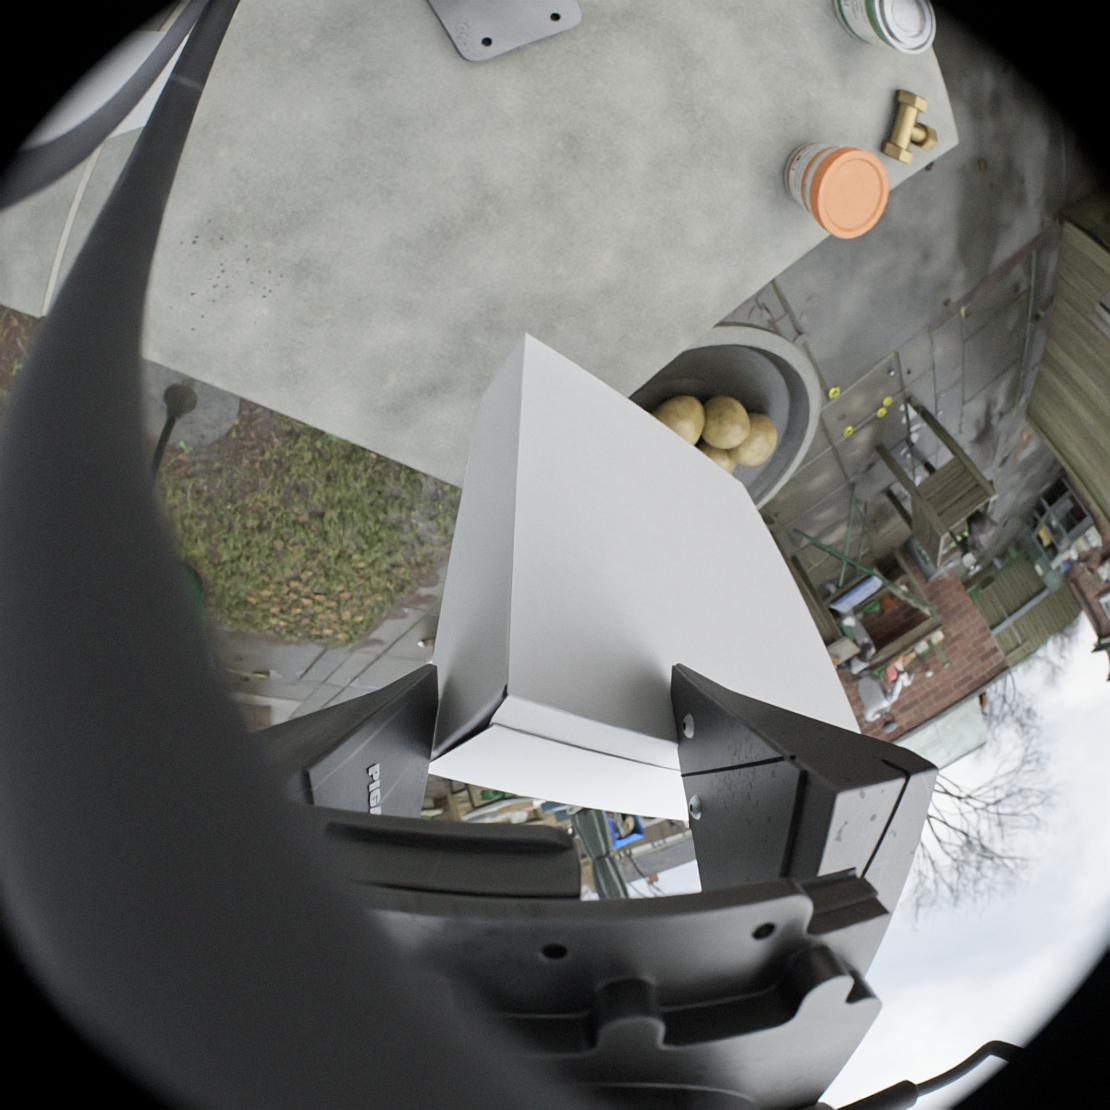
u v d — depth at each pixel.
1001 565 6.147
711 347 0.544
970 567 1.771
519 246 0.274
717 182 0.258
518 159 0.224
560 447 0.191
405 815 0.097
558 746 0.111
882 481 2.458
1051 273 1.254
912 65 0.161
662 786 0.136
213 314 0.237
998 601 6.157
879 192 0.227
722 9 0.147
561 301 0.318
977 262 1.201
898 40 0.127
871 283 1.256
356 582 1.806
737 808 0.080
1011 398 2.113
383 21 0.130
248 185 0.182
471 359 0.338
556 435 0.197
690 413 0.599
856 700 3.845
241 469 1.222
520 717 0.103
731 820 0.082
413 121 0.187
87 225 0.145
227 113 0.141
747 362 0.584
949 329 1.506
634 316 0.344
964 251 1.155
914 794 0.053
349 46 0.137
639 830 9.109
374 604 2.000
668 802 0.150
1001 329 1.556
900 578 3.414
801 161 0.232
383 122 0.182
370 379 0.324
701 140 0.230
